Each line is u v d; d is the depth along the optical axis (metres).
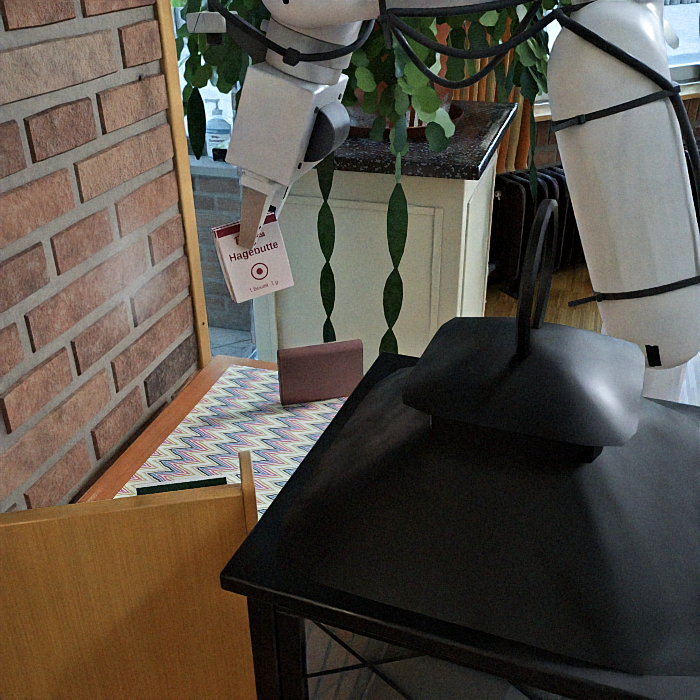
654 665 0.303
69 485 0.927
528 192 2.798
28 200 0.792
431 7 0.596
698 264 0.562
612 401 0.337
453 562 0.335
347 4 0.594
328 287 1.315
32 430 0.850
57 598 0.477
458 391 0.345
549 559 0.326
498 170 2.747
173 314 1.111
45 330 0.847
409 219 1.459
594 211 0.559
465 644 0.315
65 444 0.914
